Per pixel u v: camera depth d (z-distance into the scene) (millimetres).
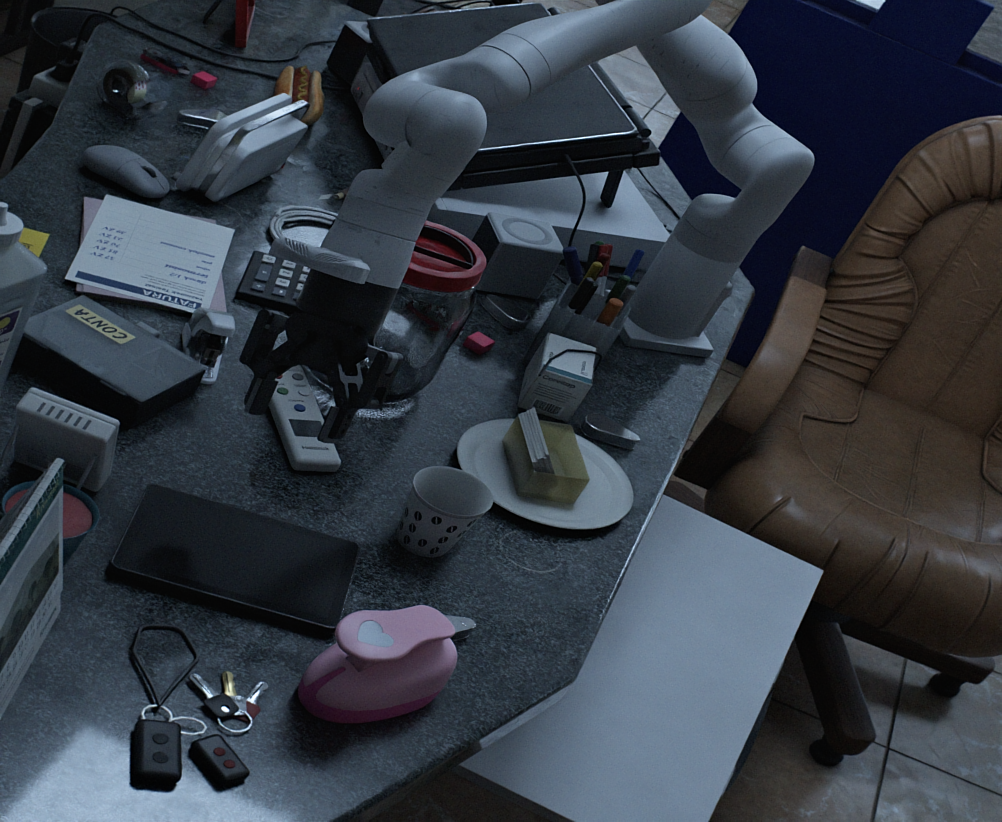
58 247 1779
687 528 2266
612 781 1783
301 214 2020
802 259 2724
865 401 2705
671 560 2187
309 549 1473
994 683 2850
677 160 3373
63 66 2389
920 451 2620
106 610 1333
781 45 3207
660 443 1864
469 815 2167
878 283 2673
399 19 2341
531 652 1475
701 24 1719
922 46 3137
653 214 2255
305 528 1497
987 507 2537
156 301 1741
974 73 3147
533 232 2027
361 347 1410
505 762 1753
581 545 1644
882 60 3170
